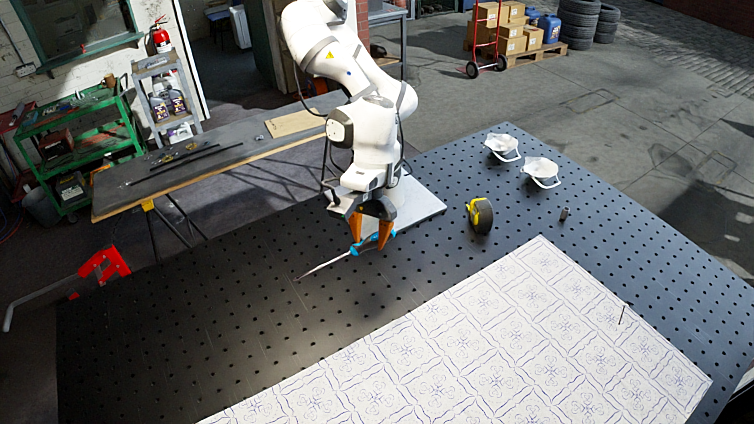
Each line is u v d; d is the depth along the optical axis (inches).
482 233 48.57
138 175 71.63
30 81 103.95
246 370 35.73
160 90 107.33
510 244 47.02
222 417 32.10
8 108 103.75
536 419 31.30
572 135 132.86
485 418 31.77
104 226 104.30
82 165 129.95
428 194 53.54
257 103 157.19
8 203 108.55
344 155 126.06
